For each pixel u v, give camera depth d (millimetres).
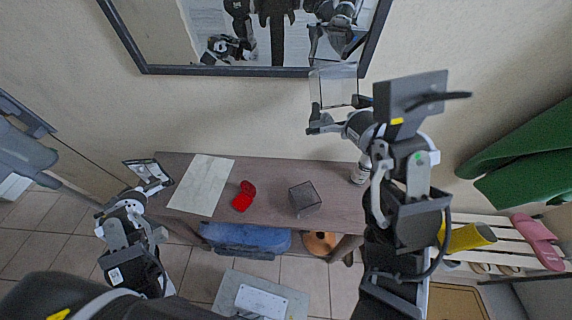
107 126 750
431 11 377
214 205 690
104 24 454
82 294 206
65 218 1539
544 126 458
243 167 777
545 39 396
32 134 744
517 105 516
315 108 386
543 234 836
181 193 722
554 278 863
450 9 372
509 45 410
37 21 465
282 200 691
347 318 1127
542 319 1031
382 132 290
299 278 1246
